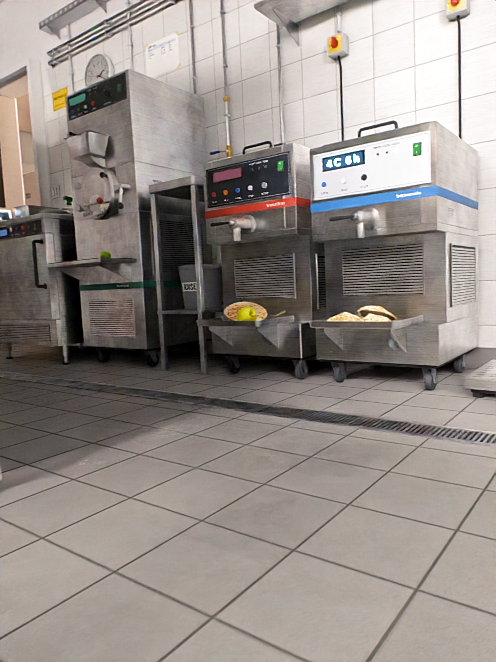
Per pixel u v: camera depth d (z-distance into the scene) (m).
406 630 0.629
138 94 2.672
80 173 2.937
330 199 2.017
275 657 0.594
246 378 2.371
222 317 2.289
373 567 0.769
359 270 2.075
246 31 2.899
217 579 0.757
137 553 0.842
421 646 0.600
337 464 1.207
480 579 0.726
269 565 0.788
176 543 0.869
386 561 0.784
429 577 0.737
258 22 2.847
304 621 0.654
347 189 1.966
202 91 3.133
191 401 1.924
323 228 2.048
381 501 0.996
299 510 0.973
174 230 2.894
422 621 0.644
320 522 0.921
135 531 0.920
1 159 4.550
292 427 1.533
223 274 2.510
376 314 1.889
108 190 2.736
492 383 1.729
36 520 0.983
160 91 2.795
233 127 3.021
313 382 2.203
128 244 2.753
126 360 3.172
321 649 0.603
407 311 1.980
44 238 2.971
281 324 2.216
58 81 3.971
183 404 1.903
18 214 3.420
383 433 1.432
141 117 2.691
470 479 1.082
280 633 0.634
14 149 4.707
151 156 2.751
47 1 3.951
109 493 1.098
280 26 2.706
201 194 2.716
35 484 1.170
